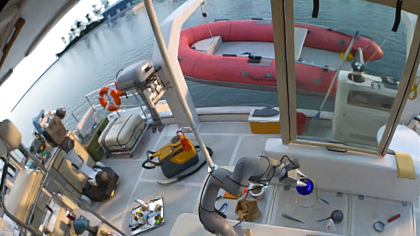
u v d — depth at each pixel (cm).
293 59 87.1
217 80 229.4
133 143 245.7
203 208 98.0
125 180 236.4
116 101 218.3
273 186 170.4
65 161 178.1
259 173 97.5
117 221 212.3
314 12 62.4
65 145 138.9
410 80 83.1
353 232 154.0
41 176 62.7
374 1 51.7
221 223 97.2
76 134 217.9
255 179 102.0
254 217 159.1
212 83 233.0
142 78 148.2
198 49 240.1
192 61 214.6
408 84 85.2
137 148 258.7
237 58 219.8
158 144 257.4
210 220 97.8
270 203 164.9
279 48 82.4
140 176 237.2
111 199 225.7
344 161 136.5
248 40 276.2
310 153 138.5
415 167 133.6
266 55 267.0
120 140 225.6
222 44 270.9
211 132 258.5
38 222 160.0
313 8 60.6
